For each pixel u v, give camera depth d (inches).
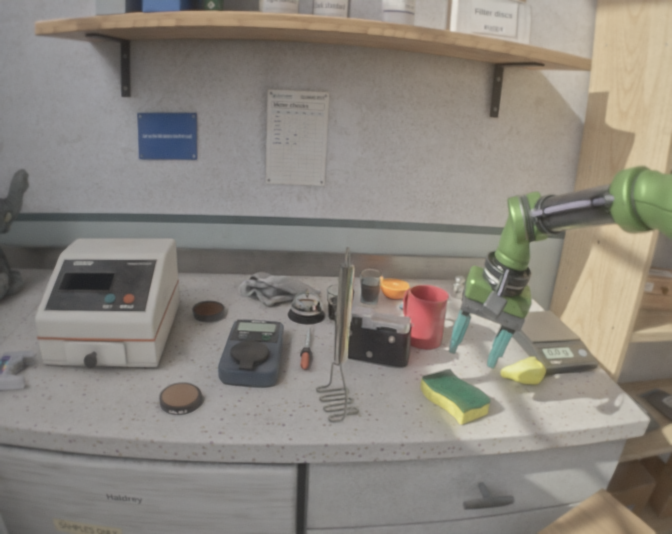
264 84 41.45
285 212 45.82
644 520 53.89
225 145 43.03
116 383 28.92
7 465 24.71
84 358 28.16
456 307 43.21
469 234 48.39
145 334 29.67
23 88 38.79
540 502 30.85
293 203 45.59
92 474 25.31
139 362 30.33
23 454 24.59
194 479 25.94
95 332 29.09
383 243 47.86
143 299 30.43
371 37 32.60
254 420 27.06
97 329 29.04
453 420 28.14
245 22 30.05
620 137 38.94
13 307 36.65
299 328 37.68
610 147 40.56
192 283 44.17
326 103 42.35
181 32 33.51
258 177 44.38
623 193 15.23
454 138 44.76
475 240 48.69
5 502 25.79
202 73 40.53
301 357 32.79
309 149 43.69
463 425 27.72
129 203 43.95
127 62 38.82
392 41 34.03
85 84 39.55
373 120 43.51
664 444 45.26
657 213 13.83
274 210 45.65
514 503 30.50
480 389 29.45
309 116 42.62
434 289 37.18
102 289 30.46
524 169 46.46
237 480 26.21
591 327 43.76
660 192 13.64
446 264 48.66
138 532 27.24
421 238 48.05
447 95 43.24
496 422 28.06
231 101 41.68
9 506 25.93
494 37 34.33
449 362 34.33
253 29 31.52
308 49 40.72
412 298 35.28
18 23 36.54
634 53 35.75
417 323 35.32
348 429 26.94
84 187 42.89
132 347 29.85
